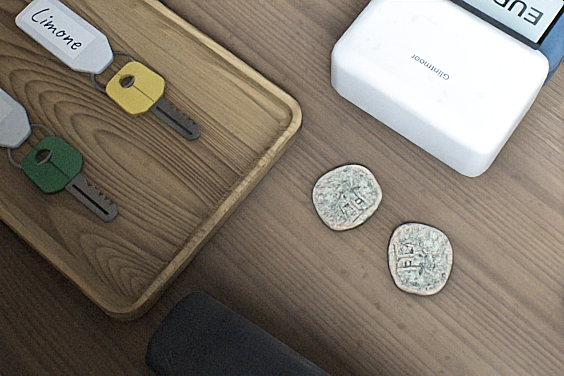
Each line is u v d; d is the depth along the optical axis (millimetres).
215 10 443
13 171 404
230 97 417
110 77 424
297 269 382
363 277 379
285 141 395
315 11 441
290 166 404
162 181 399
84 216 393
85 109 417
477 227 387
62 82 424
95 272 381
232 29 438
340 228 386
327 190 394
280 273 382
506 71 373
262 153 403
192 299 338
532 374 359
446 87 371
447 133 367
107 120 414
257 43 434
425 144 390
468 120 364
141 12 439
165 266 381
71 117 415
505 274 377
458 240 385
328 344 367
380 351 365
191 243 375
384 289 377
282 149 397
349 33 386
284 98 404
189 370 321
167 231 388
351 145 407
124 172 402
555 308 370
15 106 415
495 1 404
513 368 360
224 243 389
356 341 367
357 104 405
